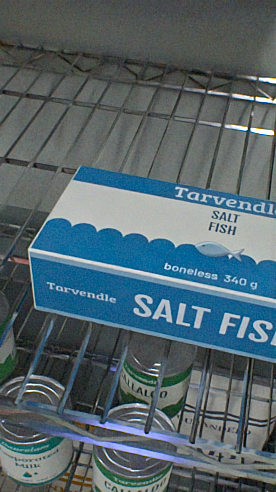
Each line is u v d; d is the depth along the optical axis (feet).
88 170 1.246
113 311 1.132
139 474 1.633
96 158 1.614
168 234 1.107
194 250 1.078
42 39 2.157
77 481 3.754
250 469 1.065
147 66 2.147
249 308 1.025
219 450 1.006
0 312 2.037
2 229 2.863
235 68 2.080
